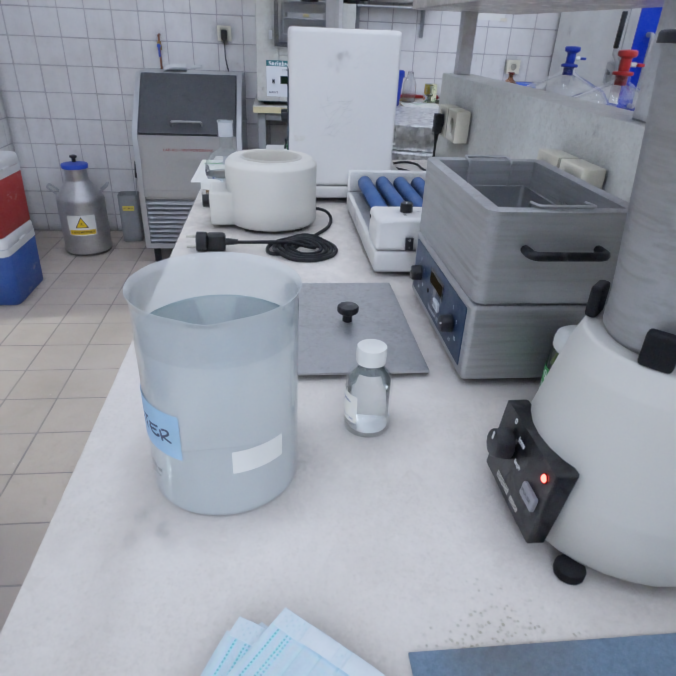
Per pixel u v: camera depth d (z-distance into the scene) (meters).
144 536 0.450
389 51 1.191
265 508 0.481
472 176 0.797
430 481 0.518
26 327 2.602
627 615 0.405
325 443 0.560
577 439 0.412
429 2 1.445
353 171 1.237
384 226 0.904
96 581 0.412
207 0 3.252
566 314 0.625
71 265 3.277
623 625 0.398
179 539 0.449
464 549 0.451
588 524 0.413
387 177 1.249
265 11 2.758
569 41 3.313
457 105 1.579
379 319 0.784
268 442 0.454
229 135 1.290
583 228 0.577
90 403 2.106
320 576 0.424
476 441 0.572
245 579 0.419
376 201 1.060
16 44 3.267
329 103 1.229
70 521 0.461
